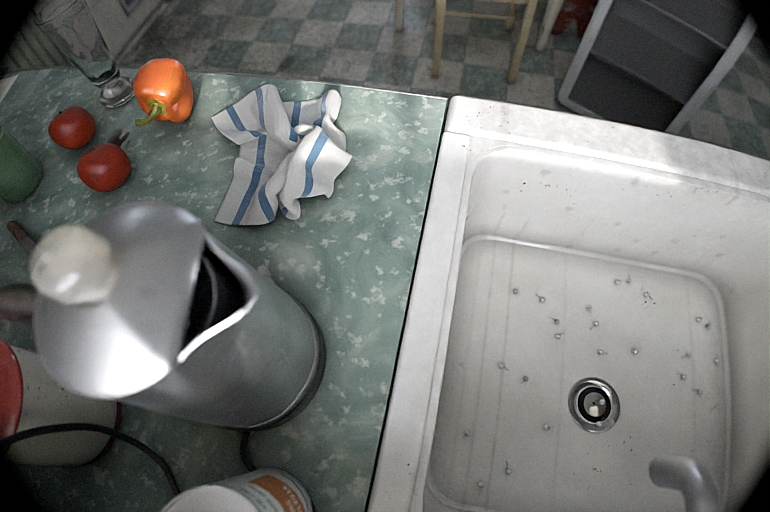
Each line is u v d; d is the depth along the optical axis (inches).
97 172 16.65
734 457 19.07
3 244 17.37
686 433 20.36
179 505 8.74
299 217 17.51
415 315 15.22
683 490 7.65
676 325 23.12
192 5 84.98
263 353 9.20
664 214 20.29
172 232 7.11
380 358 14.77
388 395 14.21
